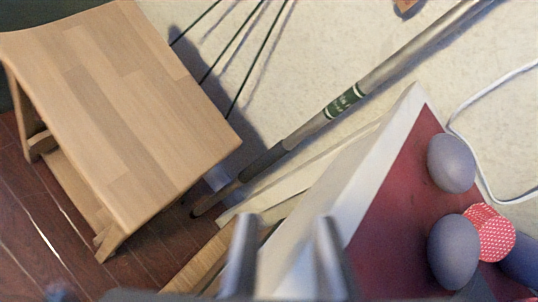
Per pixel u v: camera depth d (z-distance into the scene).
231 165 0.953
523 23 0.391
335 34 0.564
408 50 0.434
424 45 0.419
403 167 0.373
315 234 0.134
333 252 0.110
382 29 0.511
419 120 0.442
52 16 0.647
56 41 0.480
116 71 0.524
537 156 0.452
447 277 0.298
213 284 0.662
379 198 0.326
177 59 0.602
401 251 0.315
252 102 0.769
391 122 0.399
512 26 0.397
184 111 0.568
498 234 0.333
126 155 0.483
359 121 0.622
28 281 0.692
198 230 0.984
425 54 0.488
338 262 0.105
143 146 0.503
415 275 0.315
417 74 0.512
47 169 0.808
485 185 0.506
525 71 0.411
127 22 0.570
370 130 0.527
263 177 0.890
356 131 0.586
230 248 0.837
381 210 0.321
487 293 0.363
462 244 0.293
